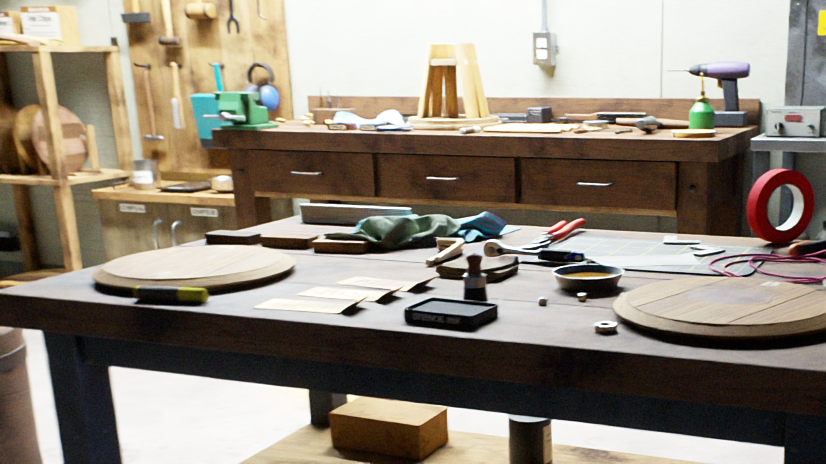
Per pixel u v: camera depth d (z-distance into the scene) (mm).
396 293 1435
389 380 1328
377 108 4066
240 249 1644
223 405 3433
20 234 4877
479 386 1282
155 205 4180
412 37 3960
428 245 1775
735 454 2975
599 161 3199
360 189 3527
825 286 1387
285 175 3618
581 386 1177
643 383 1149
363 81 4085
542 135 3260
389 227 1744
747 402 1112
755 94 3567
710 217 3204
